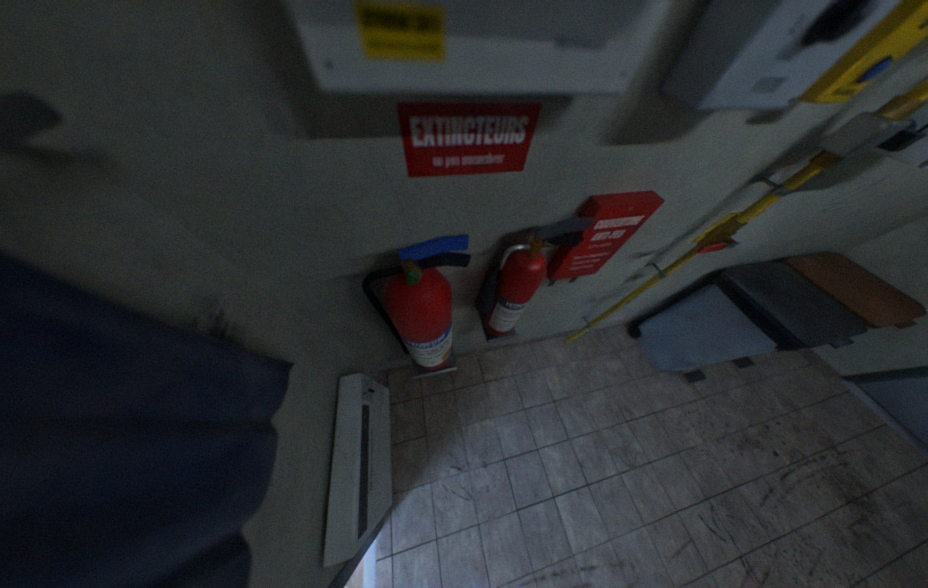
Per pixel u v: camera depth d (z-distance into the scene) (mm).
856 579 942
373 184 342
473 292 709
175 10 183
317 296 546
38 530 138
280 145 275
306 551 478
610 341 1510
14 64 187
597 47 210
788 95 288
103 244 247
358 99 255
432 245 345
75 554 143
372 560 885
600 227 499
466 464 1080
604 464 1115
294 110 251
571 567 910
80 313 165
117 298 251
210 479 237
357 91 200
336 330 718
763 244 926
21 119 156
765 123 411
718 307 1046
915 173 703
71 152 234
